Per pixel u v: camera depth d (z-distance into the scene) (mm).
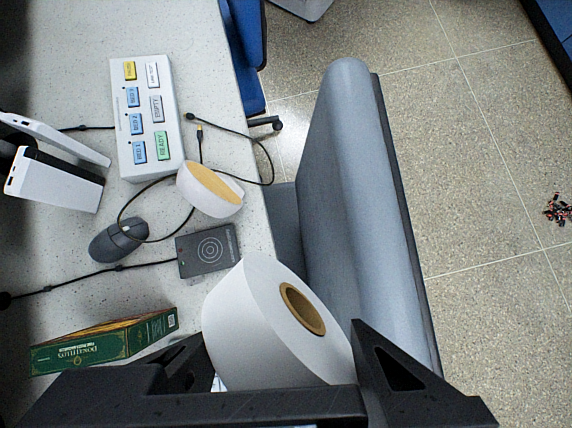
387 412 73
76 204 411
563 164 1179
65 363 286
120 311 422
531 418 979
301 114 1297
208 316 106
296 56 1370
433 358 188
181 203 455
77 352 288
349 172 208
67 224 457
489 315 1063
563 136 1207
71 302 428
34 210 466
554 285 1074
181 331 410
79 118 502
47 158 355
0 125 508
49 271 441
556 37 1253
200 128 475
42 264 445
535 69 1287
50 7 566
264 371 87
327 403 55
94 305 426
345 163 211
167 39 531
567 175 1167
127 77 471
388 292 183
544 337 1035
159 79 485
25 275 442
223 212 376
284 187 672
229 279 113
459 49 1331
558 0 1156
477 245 1124
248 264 118
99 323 419
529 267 1094
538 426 972
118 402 60
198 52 520
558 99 1247
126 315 420
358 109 213
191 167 374
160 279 429
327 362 100
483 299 1077
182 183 354
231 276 114
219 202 358
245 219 443
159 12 547
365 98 216
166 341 408
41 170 349
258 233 437
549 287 1073
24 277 441
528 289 1076
